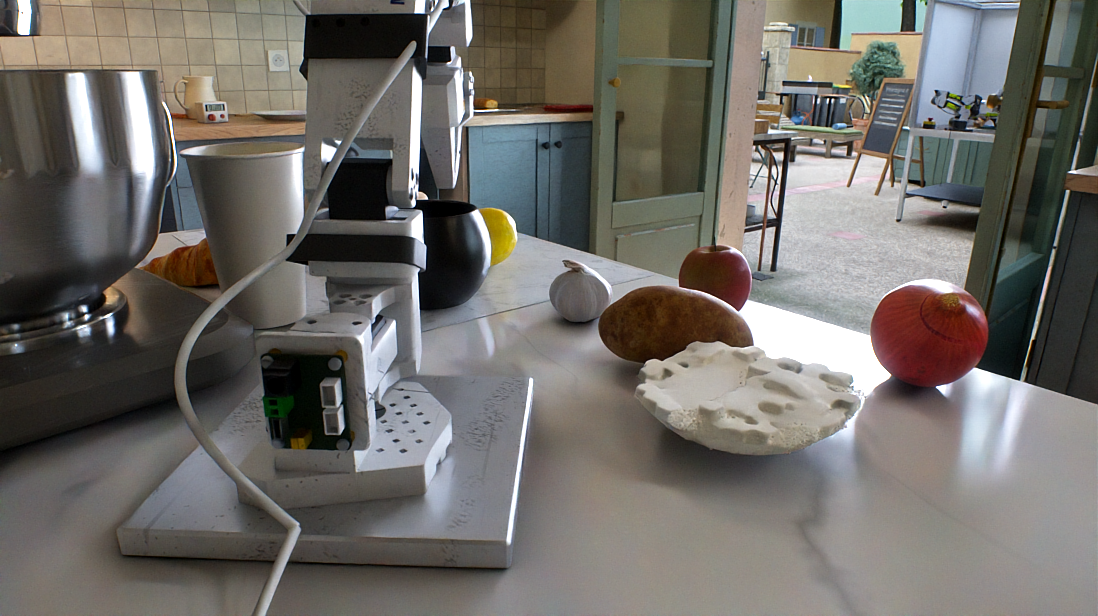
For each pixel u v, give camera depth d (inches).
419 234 14.44
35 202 14.26
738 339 18.70
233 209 20.22
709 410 13.83
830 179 309.88
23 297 15.19
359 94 13.64
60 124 14.26
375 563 11.60
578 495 13.74
